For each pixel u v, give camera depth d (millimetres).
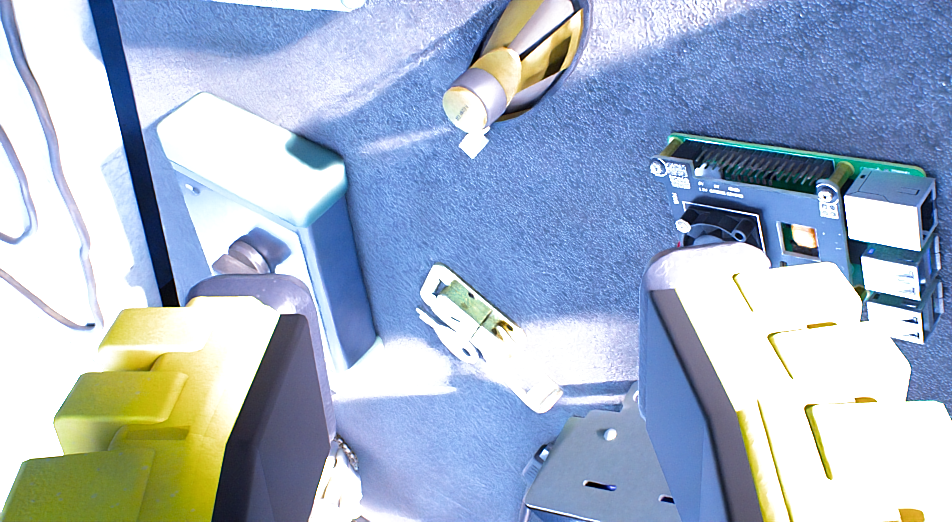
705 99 354
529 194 443
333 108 489
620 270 439
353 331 578
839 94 322
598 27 362
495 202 461
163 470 94
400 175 491
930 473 88
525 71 364
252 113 535
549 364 519
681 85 356
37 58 593
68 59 591
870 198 318
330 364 585
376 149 489
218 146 514
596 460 464
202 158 517
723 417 98
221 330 111
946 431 92
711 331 107
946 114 305
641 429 460
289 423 109
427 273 533
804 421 95
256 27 484
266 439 102
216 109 532
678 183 363
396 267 547
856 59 311
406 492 737
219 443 99
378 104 466
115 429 100
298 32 467
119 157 675
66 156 659
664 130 374
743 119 350
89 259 749
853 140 329
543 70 369
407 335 588
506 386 558
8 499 92
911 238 318
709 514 98
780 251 355
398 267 546
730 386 101
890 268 328
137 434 99
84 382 105
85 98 619
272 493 104
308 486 116
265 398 104
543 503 466
